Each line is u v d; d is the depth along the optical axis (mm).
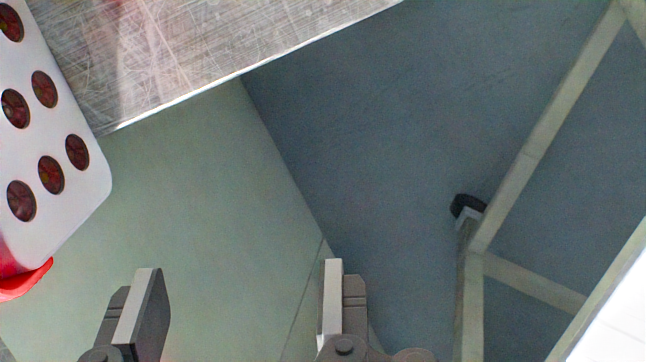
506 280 1323
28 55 505
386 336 1642
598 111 1403
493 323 1592
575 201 1471
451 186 1497
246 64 512
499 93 1417
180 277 990
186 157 1109
